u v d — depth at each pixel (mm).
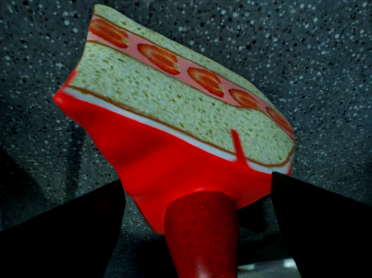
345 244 56
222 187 97
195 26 126
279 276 256
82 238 72
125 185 94
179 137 85
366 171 222
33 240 56
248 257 303
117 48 96
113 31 104
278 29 132
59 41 123
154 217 105
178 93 99
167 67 108
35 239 56
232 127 105
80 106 70
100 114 74
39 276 57
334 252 60
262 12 126
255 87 149
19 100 140
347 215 57
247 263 189
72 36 122
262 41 136
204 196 92
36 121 150
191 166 90
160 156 88
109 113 76
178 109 93
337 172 218
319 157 202
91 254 77
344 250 56
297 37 136
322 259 66
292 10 127
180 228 86
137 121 79
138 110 81
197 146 86
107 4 116
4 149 160
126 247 254
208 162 89
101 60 87
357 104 172
